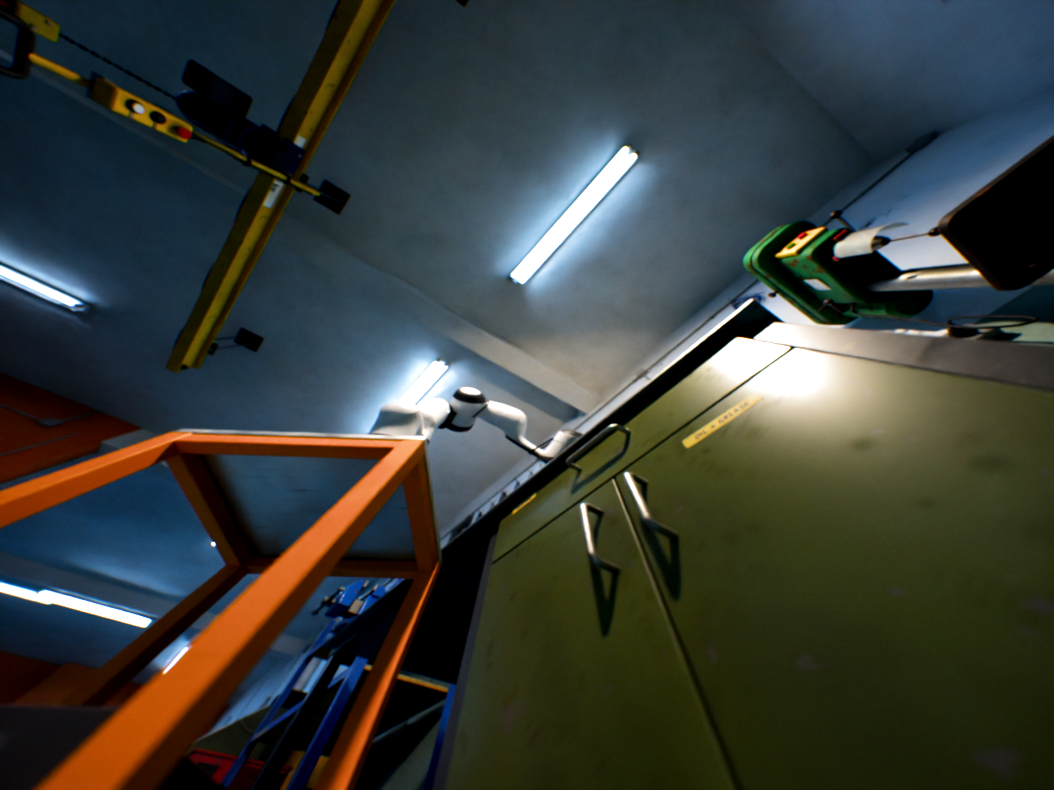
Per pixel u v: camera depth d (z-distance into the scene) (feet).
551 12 6.060
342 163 7.142
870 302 3.480
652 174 7.176
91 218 7.676
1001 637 0.563
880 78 5.654
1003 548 0.631
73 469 1.325
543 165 7.122
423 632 3.596
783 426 1.228
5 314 8.730
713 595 0.974
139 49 6.345
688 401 1.843
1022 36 4.347
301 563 0.899
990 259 1.954
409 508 1.811
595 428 2.375
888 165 6.516
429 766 3.880
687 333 7.996
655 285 8.228
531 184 7.283
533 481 2.607
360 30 5.215
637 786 0.785
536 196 7.385
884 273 3.176
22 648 16.405
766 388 1.445
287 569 0.878
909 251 4.360
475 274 8.153
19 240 7.906
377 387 9.601
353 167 7.173
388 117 6.777
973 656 0.570
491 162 7.107
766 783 0.641
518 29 6.166
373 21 5.259
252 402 9.872
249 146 4.905
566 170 7.159
